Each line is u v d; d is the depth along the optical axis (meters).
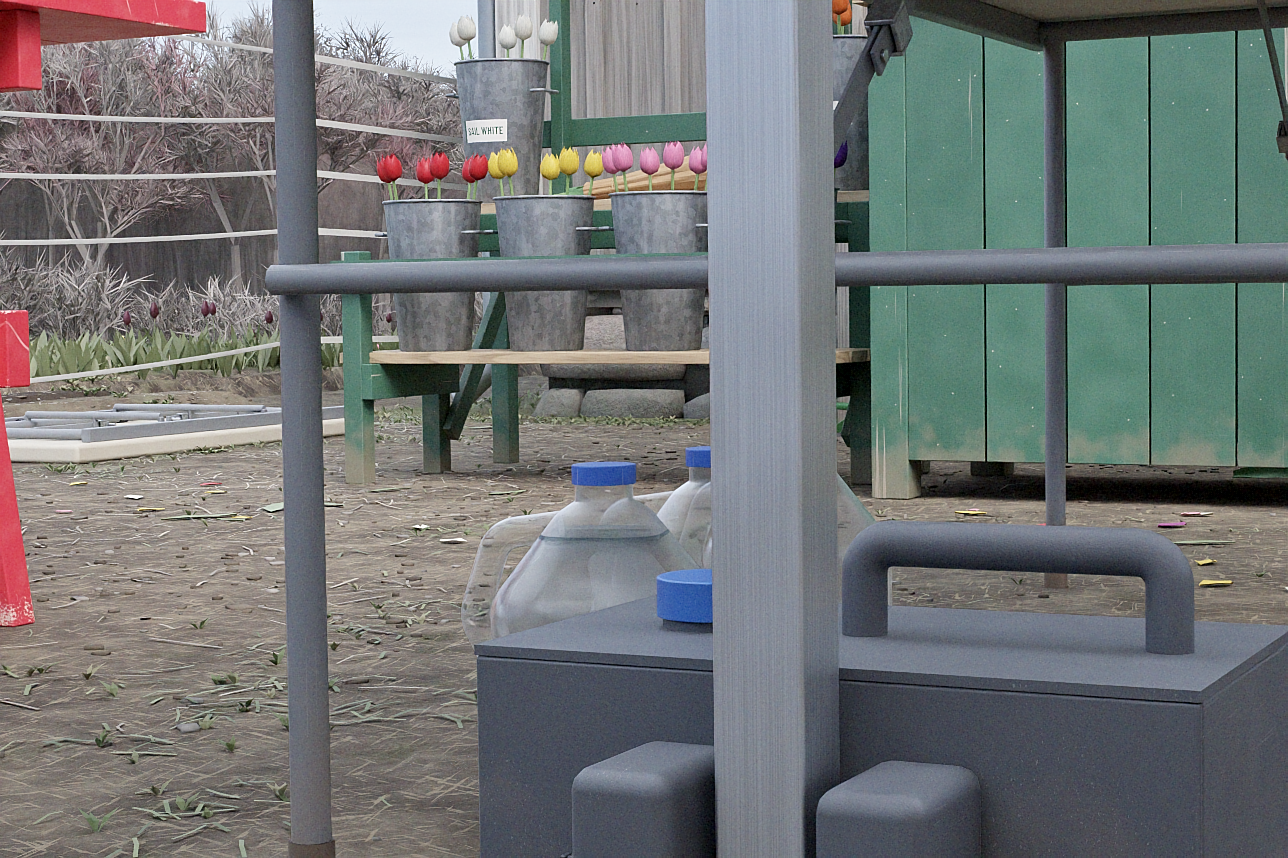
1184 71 3.806
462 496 4.264
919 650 0.861
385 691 2.167
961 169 3.986
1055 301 2.823
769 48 0.772
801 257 0.773
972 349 3.995
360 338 4.550
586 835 0.799
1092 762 0.784
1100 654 0.845
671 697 0.854
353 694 2.153
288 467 1.410
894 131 4.035
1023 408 3.960
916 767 0.795
